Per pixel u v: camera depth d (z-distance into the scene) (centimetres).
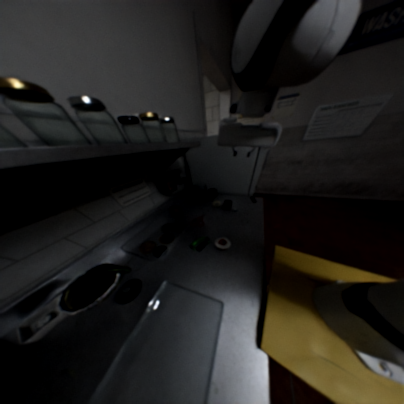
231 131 35.6
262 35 14.1
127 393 20.4
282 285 31.1
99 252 45.4
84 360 24.2
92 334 27.7
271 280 32.5
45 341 27.4
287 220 168.0
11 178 26.4
